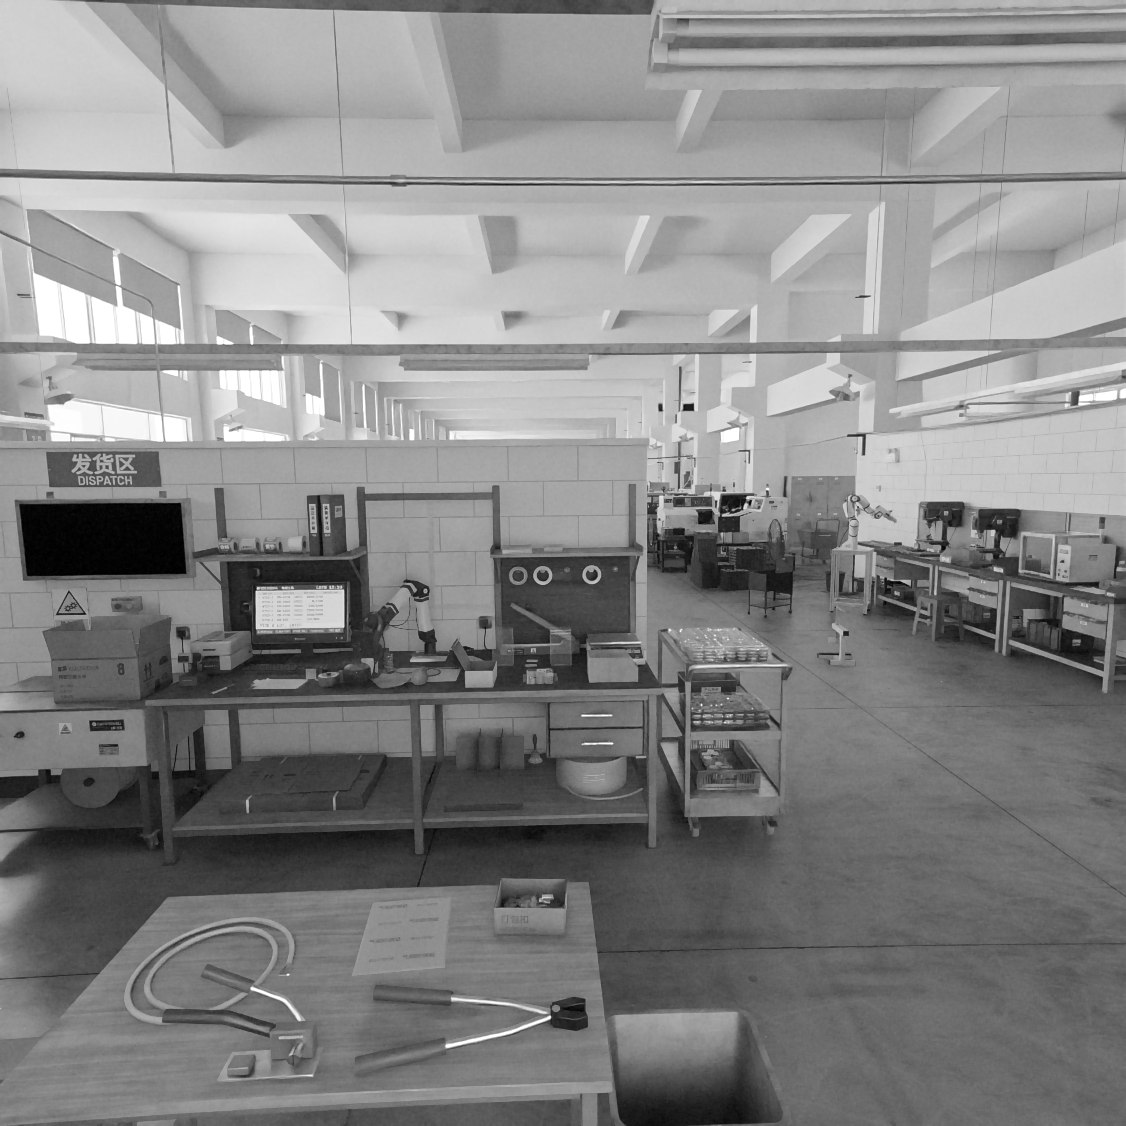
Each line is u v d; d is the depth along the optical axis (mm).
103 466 3809
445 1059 1285
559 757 3335
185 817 3360
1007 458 7673
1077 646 6334
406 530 3906
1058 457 6938
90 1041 1348
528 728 4066
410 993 1415
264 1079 1251
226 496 3853
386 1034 1344
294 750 4037
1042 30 1162
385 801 3485
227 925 1677
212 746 4019
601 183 2336
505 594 3929
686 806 3392
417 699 3233
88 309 12490
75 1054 1320
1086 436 6592
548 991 1447
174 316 15137
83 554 3806
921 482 9371
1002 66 1274
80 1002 1447
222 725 4006
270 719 4011
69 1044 1343
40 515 3775
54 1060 1308
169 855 3283
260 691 3251
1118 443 6240
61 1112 1207
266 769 3710
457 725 4050
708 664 3226
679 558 13302
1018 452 7500
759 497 12682
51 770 4005
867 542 10289
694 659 3422
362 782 3551
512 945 1587
